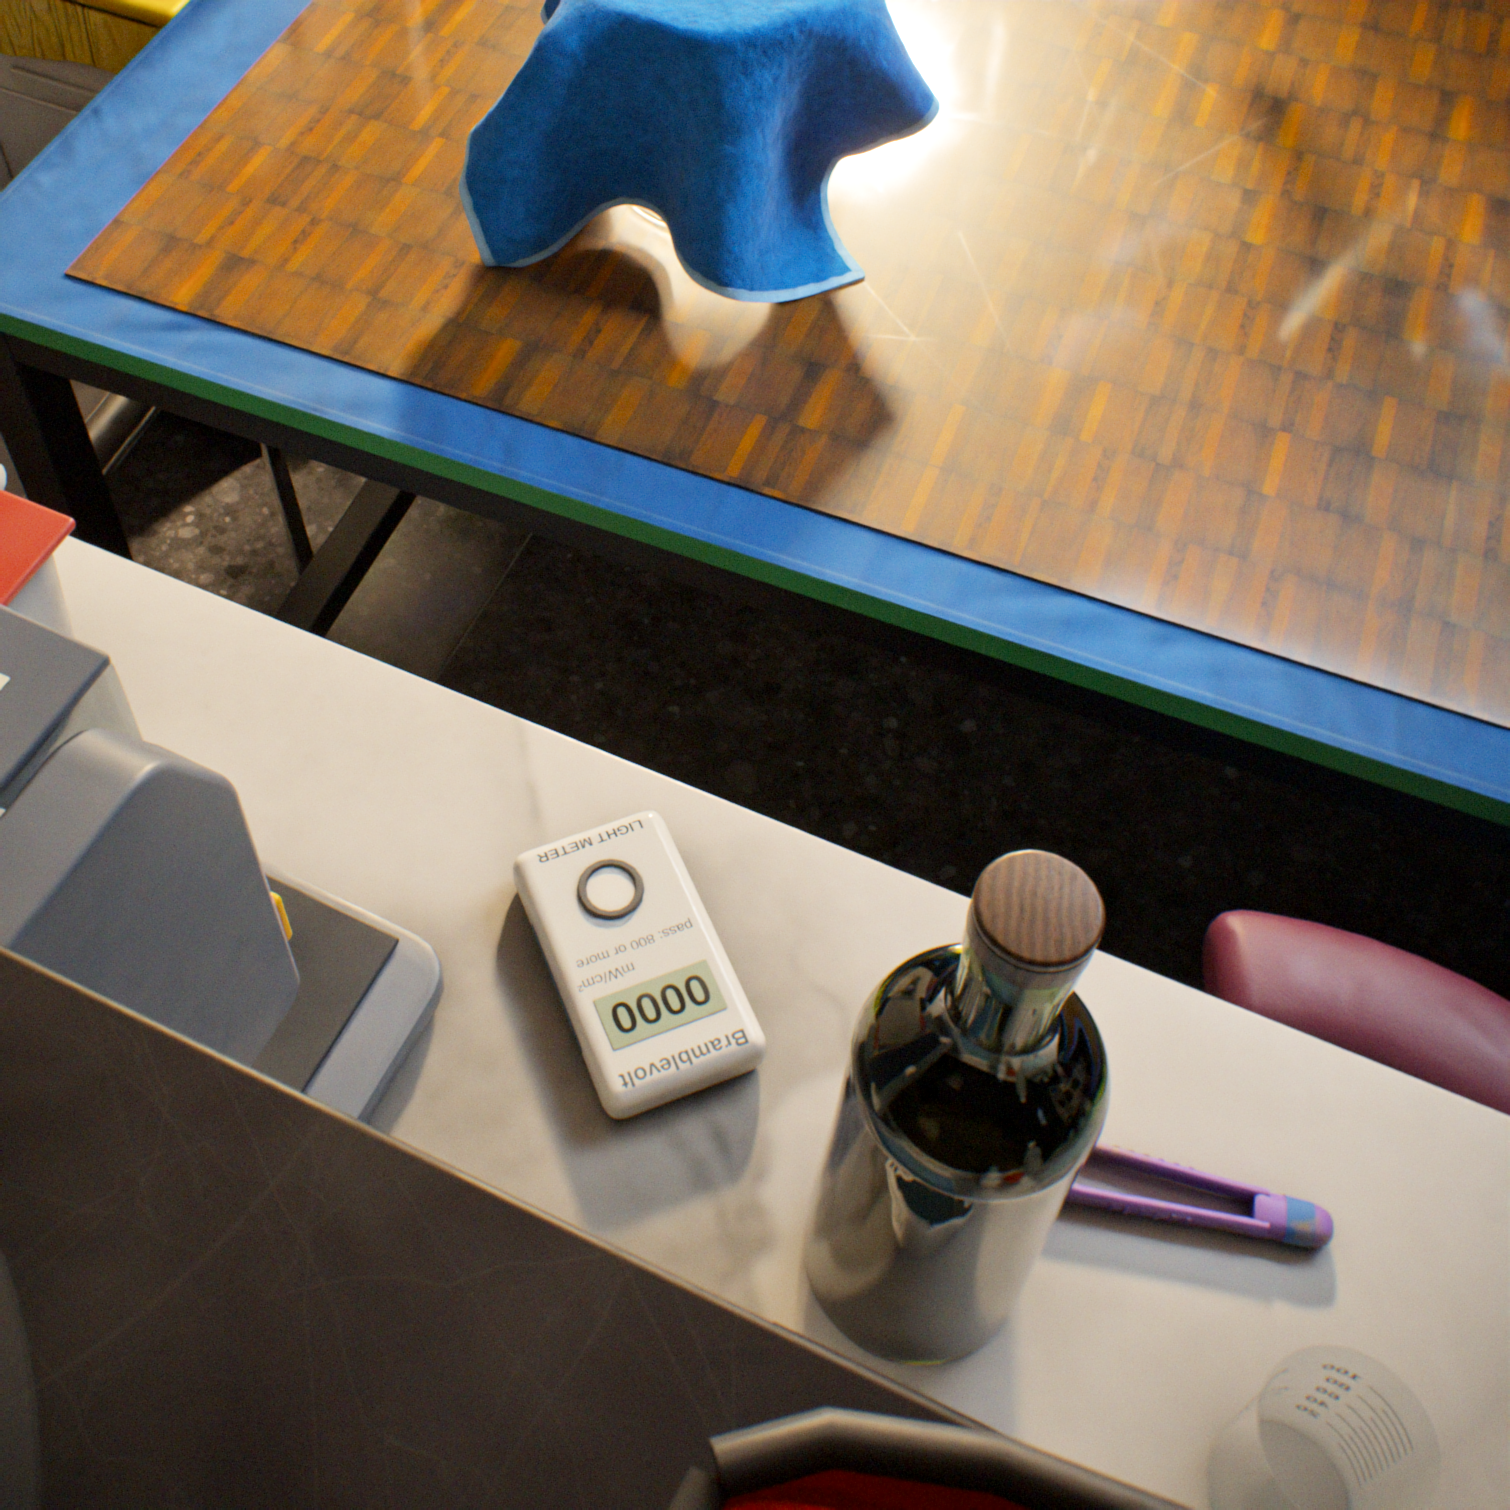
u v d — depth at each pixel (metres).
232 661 0.850
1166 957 1.705
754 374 1.035
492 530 2.050
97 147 1.178
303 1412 0.248
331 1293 0.258
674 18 0.983
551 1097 0.713
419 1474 0.243
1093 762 1.843
